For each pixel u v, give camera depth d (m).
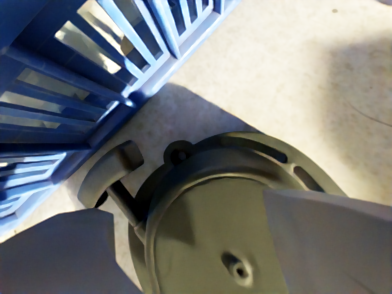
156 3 0.079
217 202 0.089
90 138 0.141
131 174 0.147
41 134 0.098
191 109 0.148
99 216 0.053
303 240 0.050
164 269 0.086
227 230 0.084
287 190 0.067
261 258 0.077
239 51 0.149
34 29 0.059
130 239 0.121
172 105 0.154
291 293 0.064
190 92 0.152
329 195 0.055
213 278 0.080
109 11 0.076
